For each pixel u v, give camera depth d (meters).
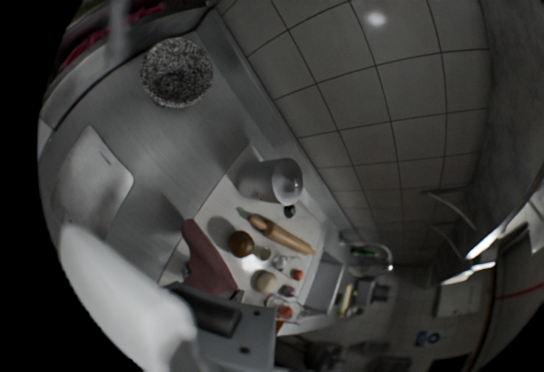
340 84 0.369
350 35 0.281
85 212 0.079
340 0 0.232
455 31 0.184
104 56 0.092
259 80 0.429
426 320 0.764
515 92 0.124
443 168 0.422
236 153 0.454
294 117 0.487
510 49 0.095
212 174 0.381
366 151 0.488
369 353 0.718
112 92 0.156
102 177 0.134
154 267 0.194
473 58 0.199
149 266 0.184
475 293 0.605
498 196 0.217
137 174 0.216
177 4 0.231
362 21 0.252
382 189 0.590
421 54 0.253
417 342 0.604
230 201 0.416
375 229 0.868
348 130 0.457
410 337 0.694
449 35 0.197
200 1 0.243
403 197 0.583
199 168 0.352
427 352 0.440
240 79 0.417
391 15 0.222
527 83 0.083
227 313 0.066
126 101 0.192
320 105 0.430
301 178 0.455
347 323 1.105
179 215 0.287
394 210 0.667
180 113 0.316
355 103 0.392
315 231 0.757
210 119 0.389
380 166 0.512
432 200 0.539
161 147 0.272
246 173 0.426
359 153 0.504
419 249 0.936
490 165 0.265
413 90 0.314
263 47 0.353
